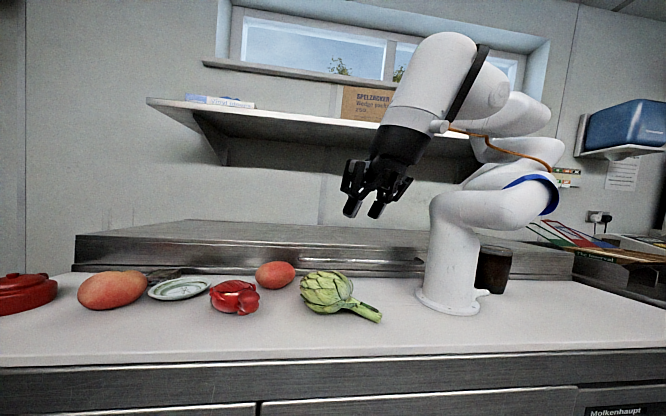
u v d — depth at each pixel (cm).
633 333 36.1
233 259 52.1
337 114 95.9
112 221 88.5
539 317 39.7
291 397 27.1
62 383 23.7
